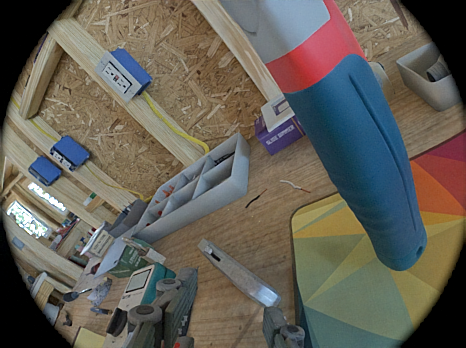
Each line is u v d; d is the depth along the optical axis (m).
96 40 0.483
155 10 0.433
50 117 0.649
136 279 0.306
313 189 0.254
